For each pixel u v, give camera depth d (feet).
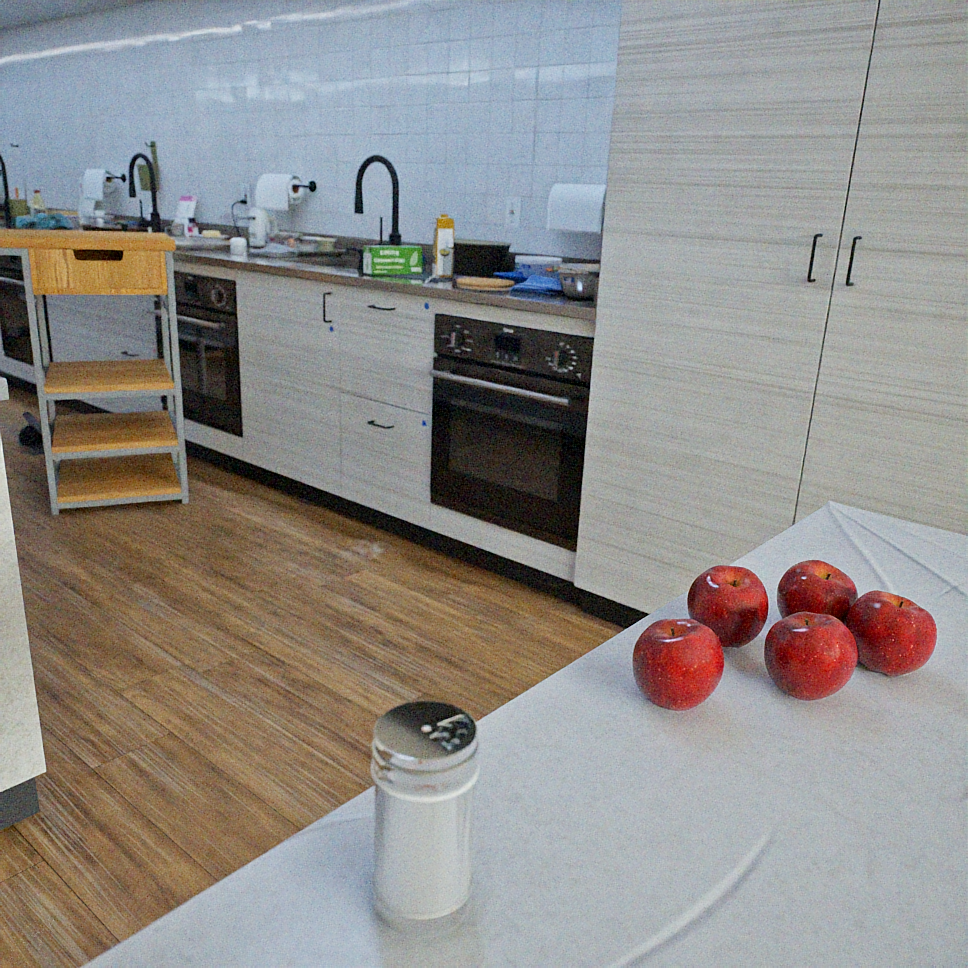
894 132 5.837
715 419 7.127
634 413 7.614
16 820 5.510
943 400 5.991
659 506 7.651
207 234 14.010
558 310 7.883
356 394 10.053
